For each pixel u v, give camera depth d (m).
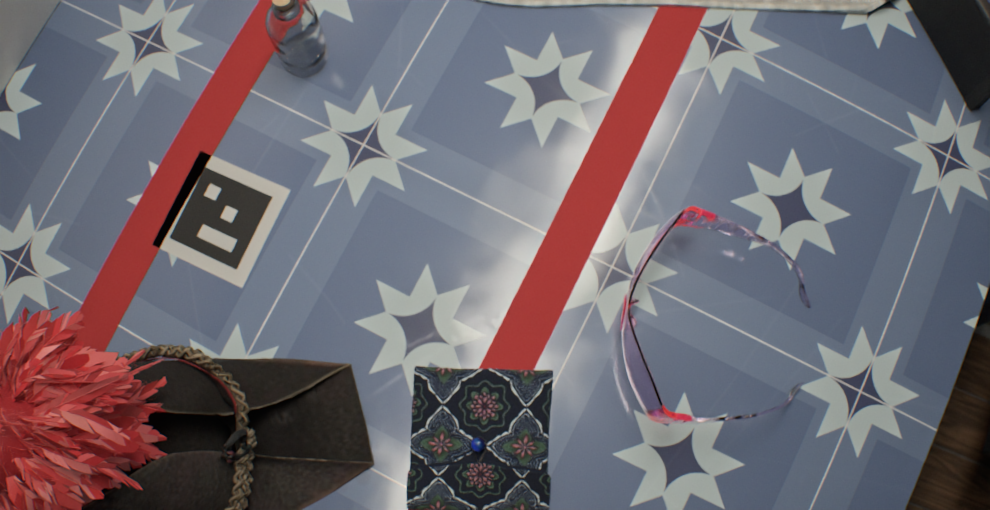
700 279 0.774
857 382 0.755
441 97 0.808
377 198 0.788
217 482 0.661
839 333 0.764
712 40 0.821
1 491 0.508
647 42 0.820
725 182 0.792
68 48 0.820
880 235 0.782
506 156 0.796
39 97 0.810
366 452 0.735
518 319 0.766
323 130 0.801
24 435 0.492
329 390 0.749
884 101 0.810
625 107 0.806
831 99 0.809
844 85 0.813
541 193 0.789
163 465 0.608
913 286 0.773
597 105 0.807
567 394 0.753
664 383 0.755
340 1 0.828
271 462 0.719
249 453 0.680
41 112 0.806
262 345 0.761
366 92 0.809
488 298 0.770
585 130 0.801
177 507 0.631
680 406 0.751
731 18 0.826
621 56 0.817
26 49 0.816
